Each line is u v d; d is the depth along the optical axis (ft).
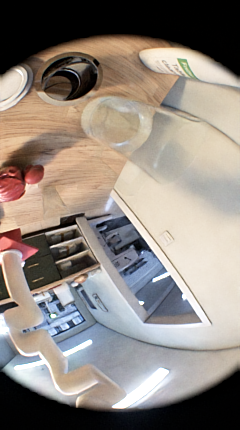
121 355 3.898
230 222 1.401
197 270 2.044
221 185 1.399
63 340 8.778
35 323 0.721
